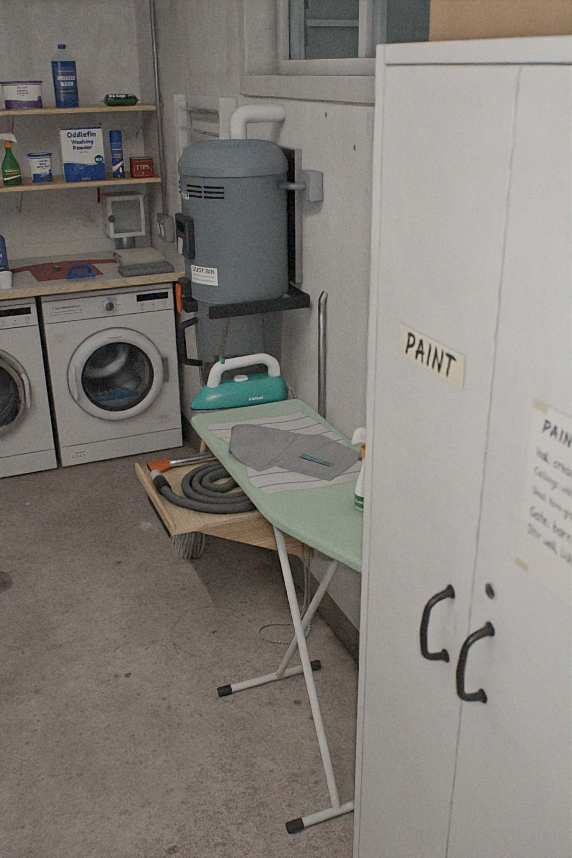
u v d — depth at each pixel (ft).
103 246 14.052
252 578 10.383
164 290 12.794
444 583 3.842
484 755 3.752
